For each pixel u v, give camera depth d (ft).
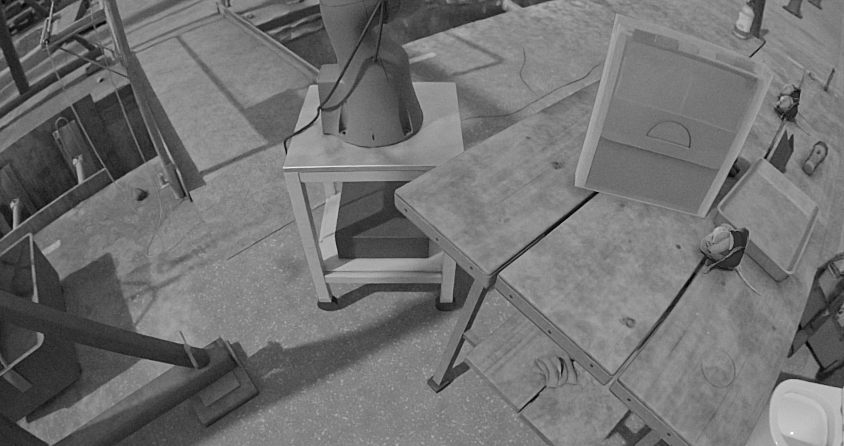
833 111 3.757
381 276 4.572
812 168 2.783
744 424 1.619
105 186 6.432
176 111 7.445
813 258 2.268
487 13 14.871
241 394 4.225
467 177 2.654
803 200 2.517
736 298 2.089
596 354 1.918
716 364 1.842
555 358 3.535
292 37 11.139
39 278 4.179
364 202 4.716
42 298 4.013
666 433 1.709
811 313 4.360
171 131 7.030
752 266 2.232
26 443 2.670
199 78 8.222
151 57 9.156
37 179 8.022
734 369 1.813
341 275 4.569
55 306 4.349
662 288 2.148
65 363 3.846
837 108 3.840
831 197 2.691
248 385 4.298
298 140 3.703
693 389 1.768
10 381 3.248
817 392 3.098
